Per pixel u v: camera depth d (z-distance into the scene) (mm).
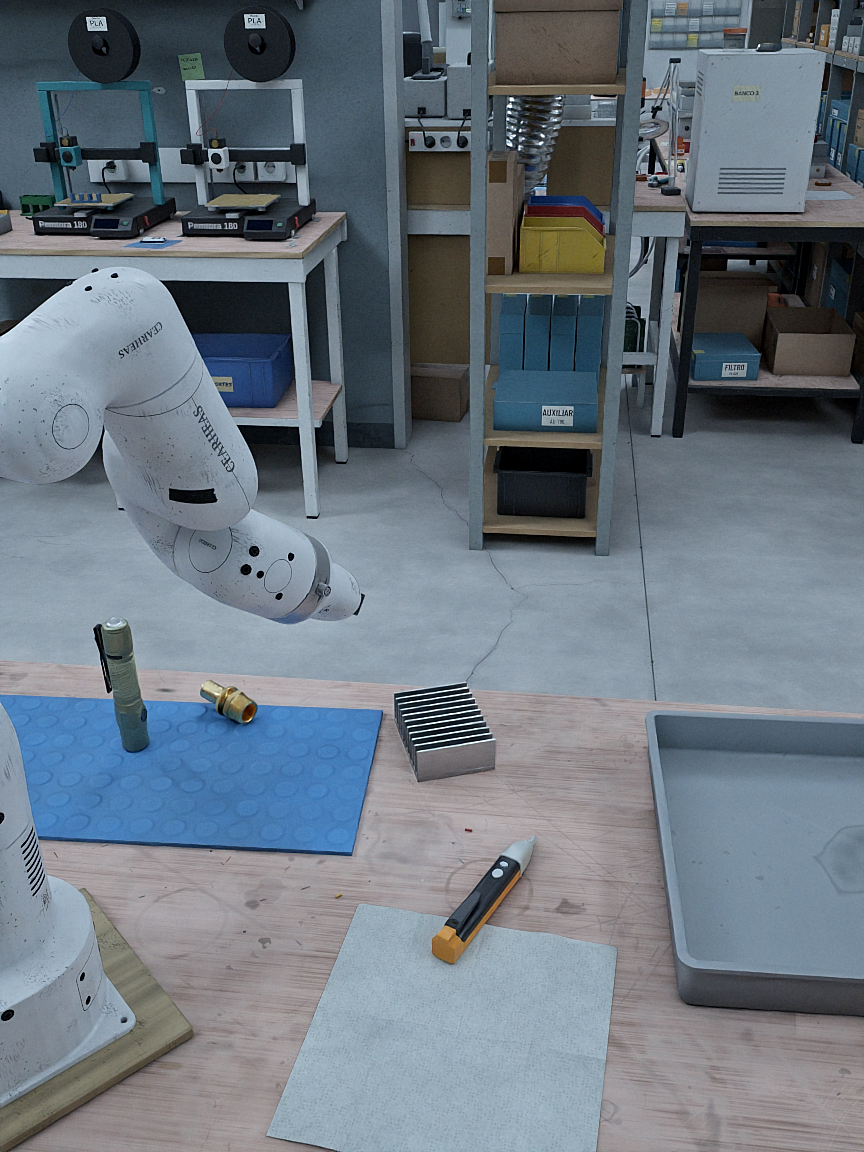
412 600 3043
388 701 1123
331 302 3660
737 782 993
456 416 4293
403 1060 742
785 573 3149
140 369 670
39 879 706
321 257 3416
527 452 3447
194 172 3673
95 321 640
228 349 3797
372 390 3967
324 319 3866
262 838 936
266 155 3357
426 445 4089
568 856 917
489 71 3642
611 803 976
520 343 3434
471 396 3081
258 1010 783
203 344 3797
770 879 884
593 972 807
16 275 3264
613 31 2661
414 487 3742
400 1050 749
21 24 3536
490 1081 727
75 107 3637
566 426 3170
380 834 945
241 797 984
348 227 3703
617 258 2850
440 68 4021
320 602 887
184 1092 725
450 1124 700
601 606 2996
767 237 3712
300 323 3223
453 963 811
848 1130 693
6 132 3706
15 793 667
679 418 4079
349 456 4003
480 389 3068
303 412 3355
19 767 670
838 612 2947
